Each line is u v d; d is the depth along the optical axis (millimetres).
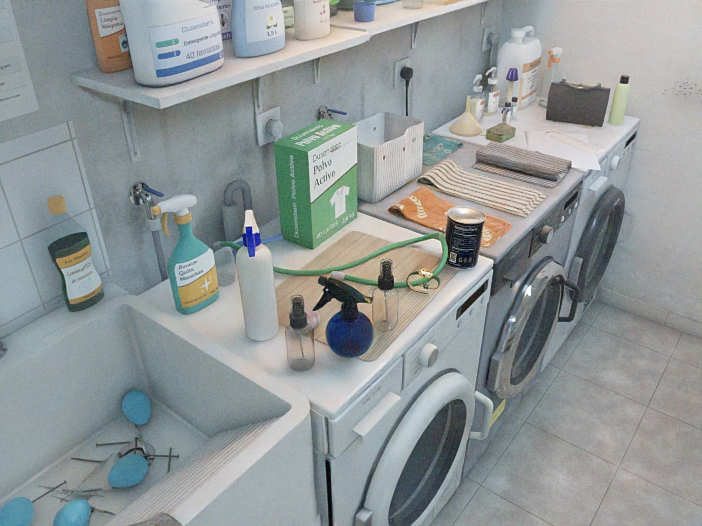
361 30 1339
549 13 2251
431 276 1247
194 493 841
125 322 1243
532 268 1714
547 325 1945
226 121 1416
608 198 2065
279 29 1150
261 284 1091
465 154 1916
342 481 1136
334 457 1082
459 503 1817
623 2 2074
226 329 1194
